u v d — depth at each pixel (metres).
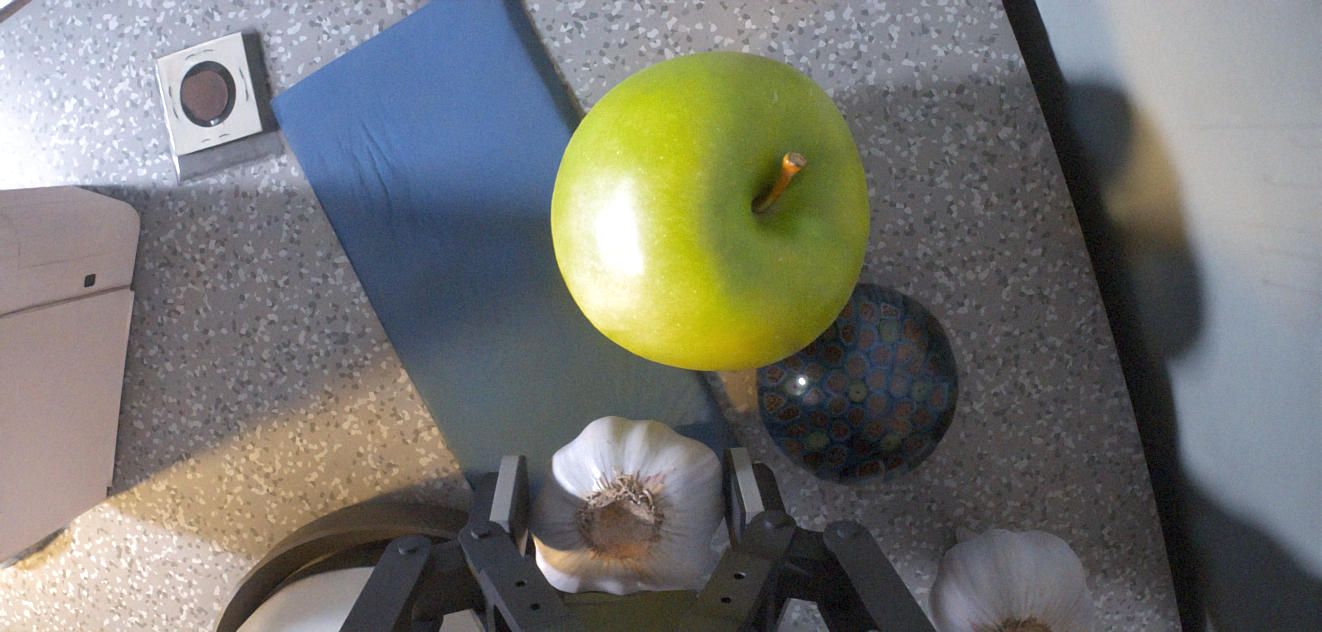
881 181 0.295
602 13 0.292
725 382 0.310
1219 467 0.273
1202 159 0.222
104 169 0.312
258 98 0.304
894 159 0.294
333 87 0.299
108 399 0.316
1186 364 0.276
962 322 0.301
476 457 0.319
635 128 0.211
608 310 0.224
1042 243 0.295
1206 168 0.221
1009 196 0.293
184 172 0.310
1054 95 0.304
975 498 0.312
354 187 0.305
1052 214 0.293
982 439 0.308
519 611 0.184
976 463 0.309
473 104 0.297
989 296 0.299
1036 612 0.240
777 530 0.218
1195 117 0.217
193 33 0.301
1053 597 0.239
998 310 0.300
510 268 0.306
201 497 0.332
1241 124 0.197
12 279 0.244
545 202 0.301
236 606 0.315
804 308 0.216
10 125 0.312
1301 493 0.222
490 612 0.201
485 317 0.310
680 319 0.213
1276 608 0.254
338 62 0.298
